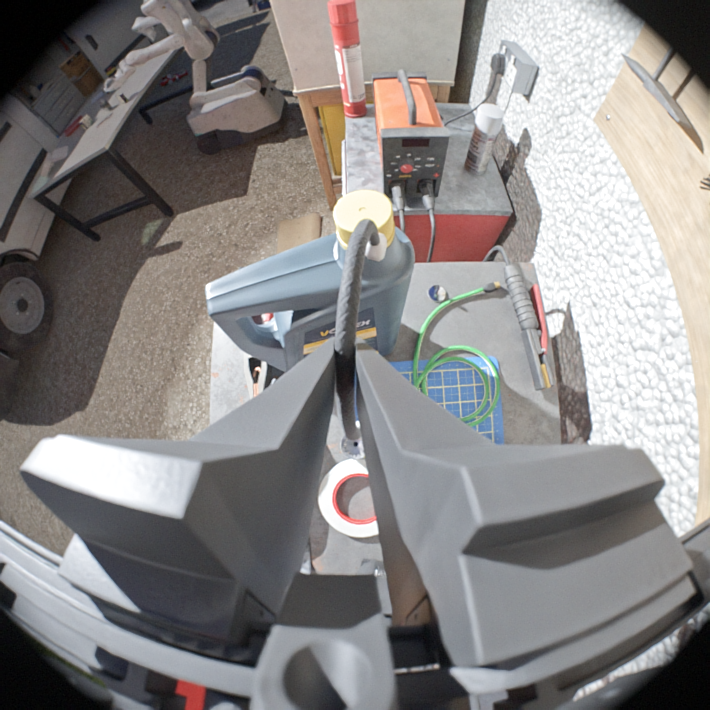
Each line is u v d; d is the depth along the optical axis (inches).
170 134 76.01
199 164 69.42
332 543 16.72
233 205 64.01
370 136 29.94
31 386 61.19
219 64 86.59
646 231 11.23
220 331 20.29
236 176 66.26
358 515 17.00
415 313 19.28
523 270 19.25
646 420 12.43
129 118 42.44
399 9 19.86
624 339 14.52
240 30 97.23
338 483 16.97
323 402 3.02
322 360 3.12
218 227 63.00
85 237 70.15
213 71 85.25
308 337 12.64
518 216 27.60
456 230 30.45
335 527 16.50
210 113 55.26
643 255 11.89
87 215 72.75
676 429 9.96
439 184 24.89
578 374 19.98
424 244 33.47
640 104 7.82
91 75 60.65
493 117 19.99
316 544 16.78
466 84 31.93
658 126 7.38
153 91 89.45
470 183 27.41
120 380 57.54
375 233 5.17
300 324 11.08
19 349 51.91
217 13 117.11
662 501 10.09
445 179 27.72
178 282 60.95
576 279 19.35
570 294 20.47
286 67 78.53
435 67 27.85
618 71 8.45
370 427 2.76
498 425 17.24
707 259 7.07
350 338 3.42
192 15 32.61
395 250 9.57
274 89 61.67
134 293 62.01
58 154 39.33
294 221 60.06
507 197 26.74
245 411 2.15
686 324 8.88
